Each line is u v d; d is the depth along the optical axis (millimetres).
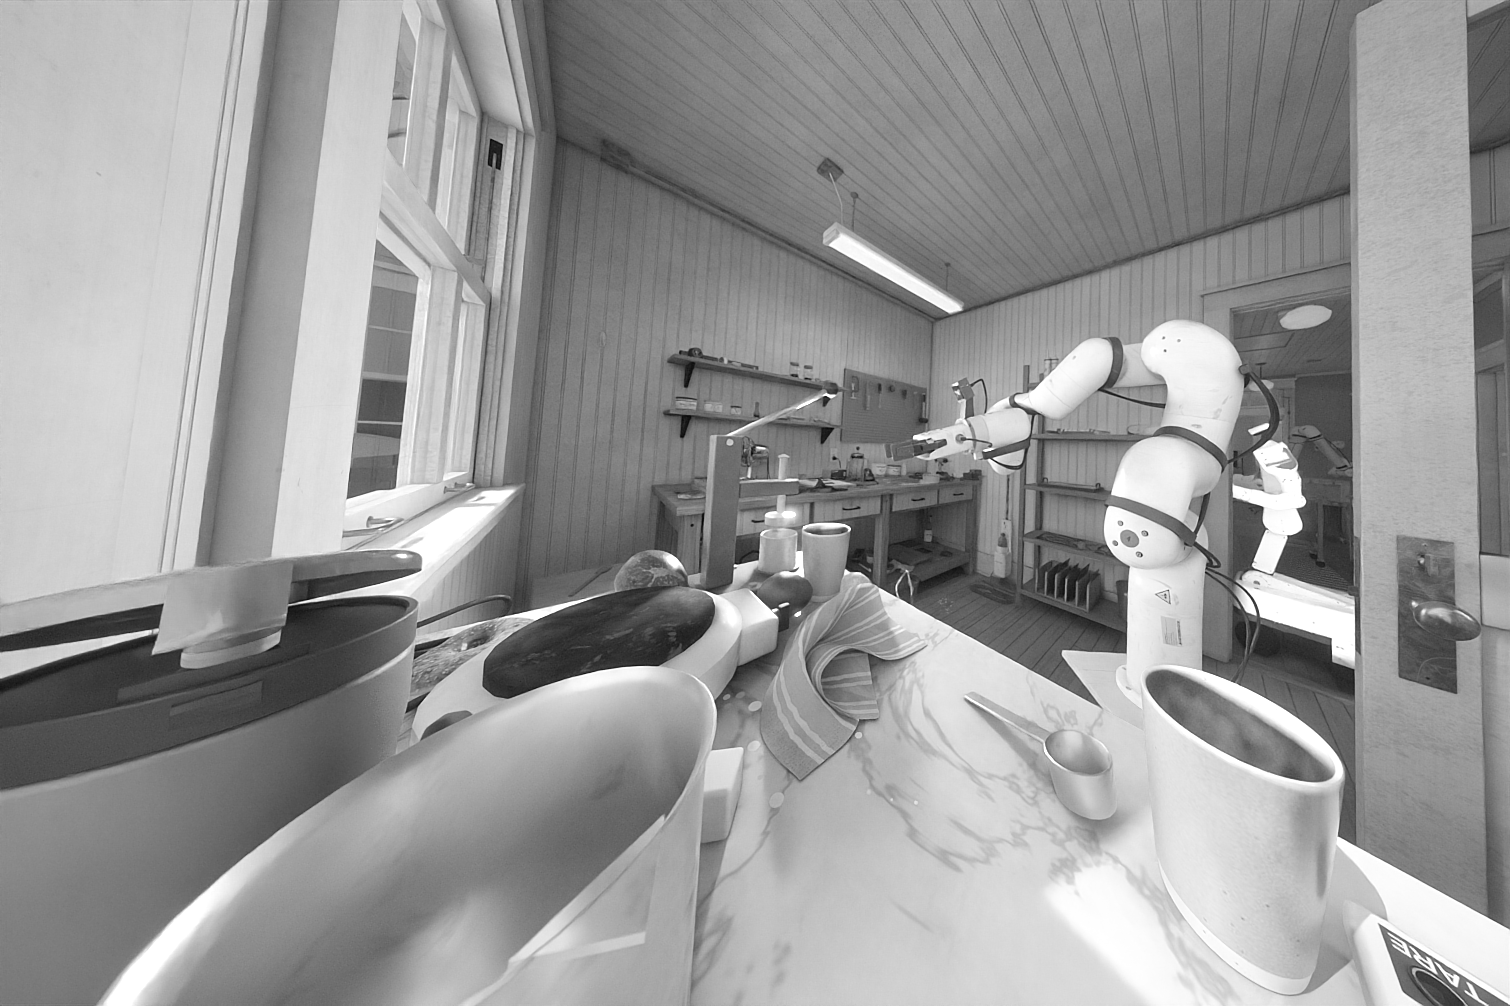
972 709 304
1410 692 536
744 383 2142
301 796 111
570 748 148
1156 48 1092
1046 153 1495
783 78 1238
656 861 88
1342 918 175
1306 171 1522
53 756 84
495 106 881
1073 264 2361
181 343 206
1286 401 5830
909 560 2531
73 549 150
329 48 262
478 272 900
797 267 2409
